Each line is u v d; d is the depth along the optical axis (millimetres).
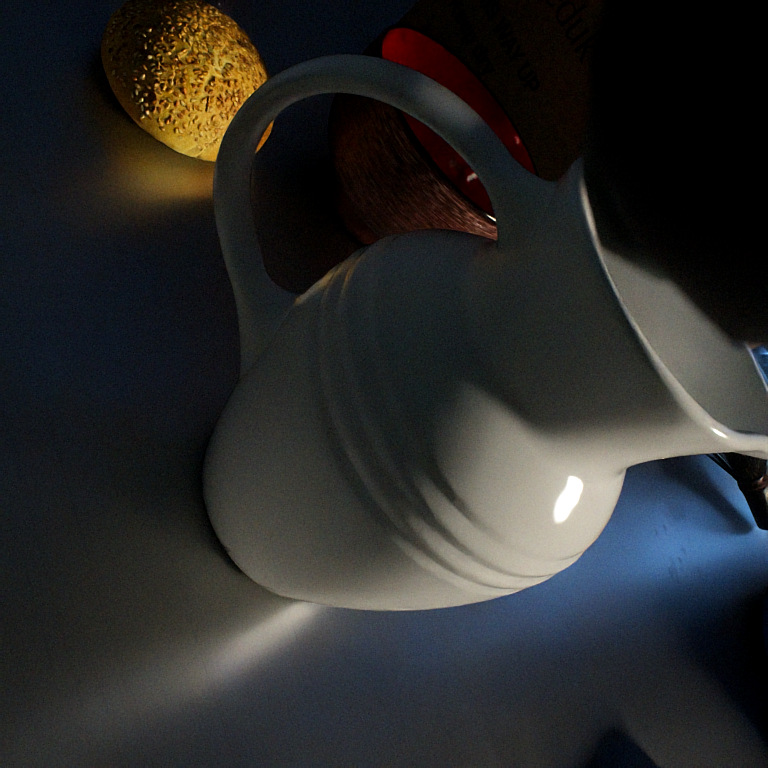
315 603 231
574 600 356
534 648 319
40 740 177
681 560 453
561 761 299
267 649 229
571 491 177
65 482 209
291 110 373
